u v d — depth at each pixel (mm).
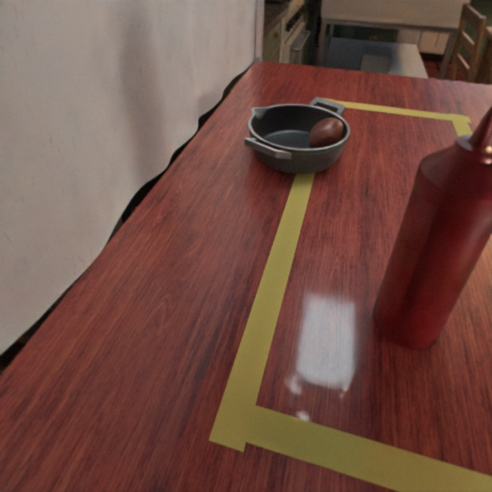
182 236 551
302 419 355
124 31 518
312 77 1094
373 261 519
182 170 690
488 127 294
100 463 324
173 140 730
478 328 438
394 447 338
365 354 409
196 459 328
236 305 456
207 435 343
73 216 453
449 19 2723
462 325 441
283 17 1932
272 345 415
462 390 380
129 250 526
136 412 357
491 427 353
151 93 599
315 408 364
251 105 927
